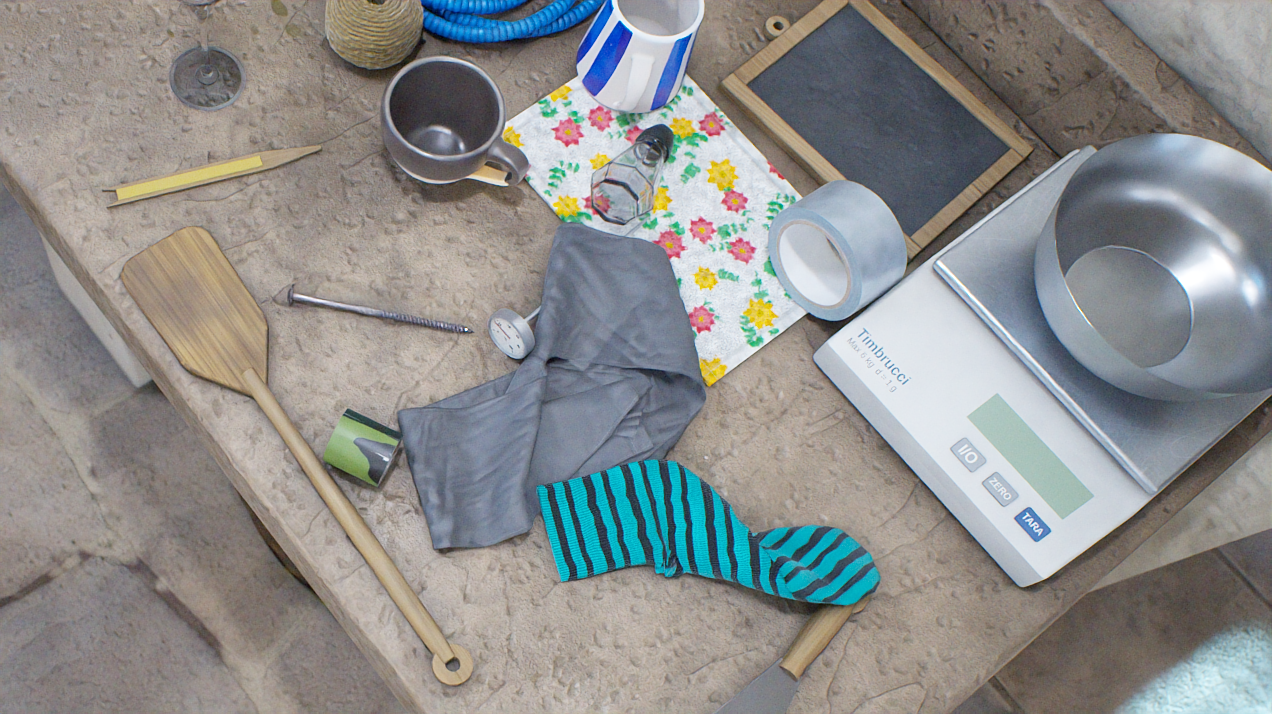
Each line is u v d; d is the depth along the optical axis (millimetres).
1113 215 1016
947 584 1031
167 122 1115
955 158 1144
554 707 981
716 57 1171
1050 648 1862
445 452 1027
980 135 1153
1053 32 1089
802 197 1132
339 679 1782
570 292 1063
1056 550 993
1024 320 1003
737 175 1128
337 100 1132
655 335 1056
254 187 1101
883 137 1146
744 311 1088
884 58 1172
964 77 1182
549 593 1008
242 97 1127
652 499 1016
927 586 1030
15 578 1798
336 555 1007
